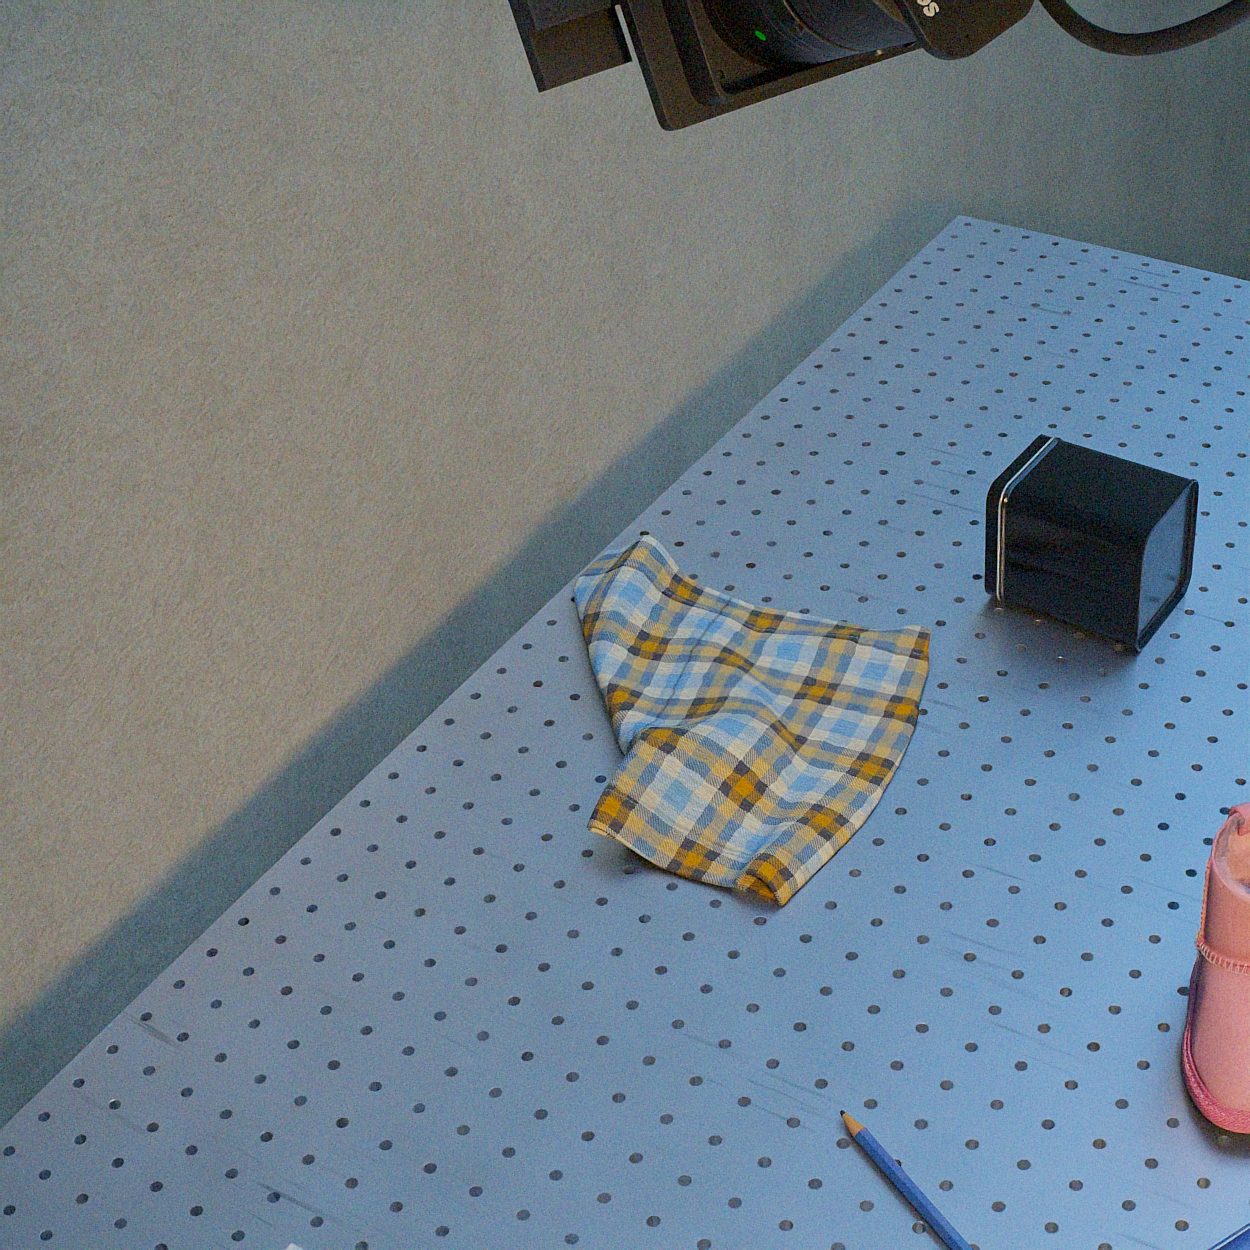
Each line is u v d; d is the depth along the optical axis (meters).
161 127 1.047
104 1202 0.855
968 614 1.146
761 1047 0.902
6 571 1.039
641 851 0.999
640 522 1.250
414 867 1.018
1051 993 0.910
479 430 1.389
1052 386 1.341
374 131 1.203
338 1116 0.889
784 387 1.367
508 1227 0.832
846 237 1.805
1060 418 1.308
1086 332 1.398
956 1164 0.837
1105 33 0.534
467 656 1.451
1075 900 0.956
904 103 1.839
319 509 1.260
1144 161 2.513
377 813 1.054
